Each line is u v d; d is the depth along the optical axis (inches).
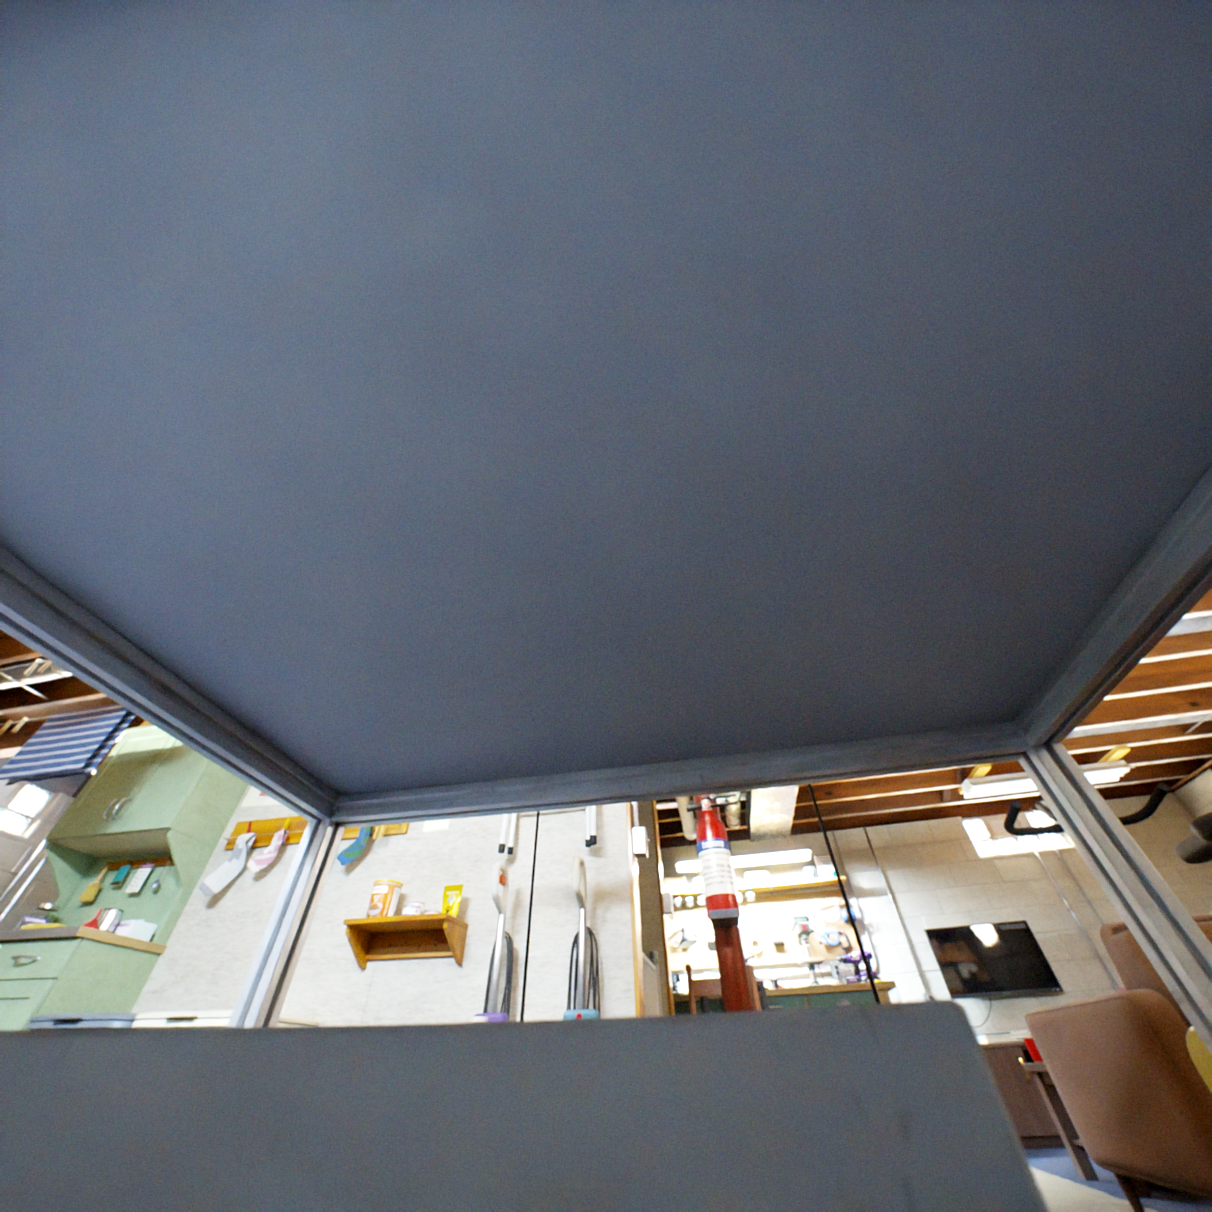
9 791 141.93
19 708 117.31
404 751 30.54
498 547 19.06
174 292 12.57
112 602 20.71
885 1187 2.78
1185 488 17.59
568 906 73.85
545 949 70.38
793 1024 3.38
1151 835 163.30
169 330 13.22
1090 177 11.22
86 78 9.73
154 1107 3.71
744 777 30.35
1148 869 23.03
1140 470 17.02
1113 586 21.25
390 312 13.10
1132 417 15.59
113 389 14.31
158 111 10.13
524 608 21.54
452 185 11.21
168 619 21.55
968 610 22.21
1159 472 17.09
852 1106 3.04
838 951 159.95
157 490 16.84
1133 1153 58.12
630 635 22.98
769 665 24.87
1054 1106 90.38
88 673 21.58
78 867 94.29
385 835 88.31
